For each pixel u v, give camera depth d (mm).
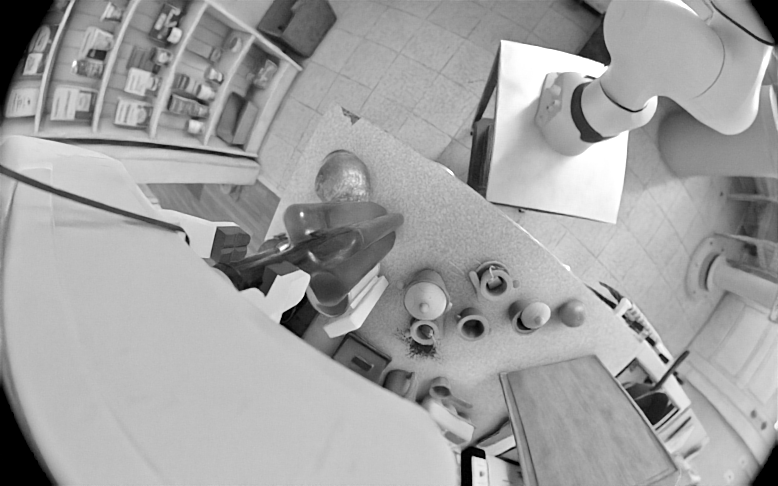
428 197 343
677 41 65
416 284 304
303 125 1284
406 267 376
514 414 283
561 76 338
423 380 427
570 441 199
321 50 1140
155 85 537
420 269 372
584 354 340
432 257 363
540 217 1117
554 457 188
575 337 337
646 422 158
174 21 442
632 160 902
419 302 293
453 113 1093
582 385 280
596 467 146
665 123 744
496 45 940
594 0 587
